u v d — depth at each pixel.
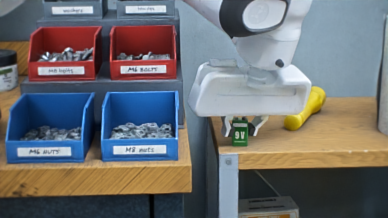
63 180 0.805
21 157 0.810
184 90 1.351
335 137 1.092
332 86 1.362
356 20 1.325
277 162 1.030
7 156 0.810
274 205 1.316
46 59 0.996
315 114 1.226
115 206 0.850
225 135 1.031
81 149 0.809
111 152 0.812
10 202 0.842
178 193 0.849
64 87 0.938
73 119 0.919
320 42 1.334
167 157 0.818
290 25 0.916
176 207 0.854
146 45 1.062
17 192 0.807
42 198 0.843
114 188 0.811
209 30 1.318
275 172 1.410
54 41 1.054
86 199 0.846
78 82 0.937
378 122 1.138
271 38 0.919
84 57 1.018
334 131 1.124
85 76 0.945
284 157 1.028
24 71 1.295
